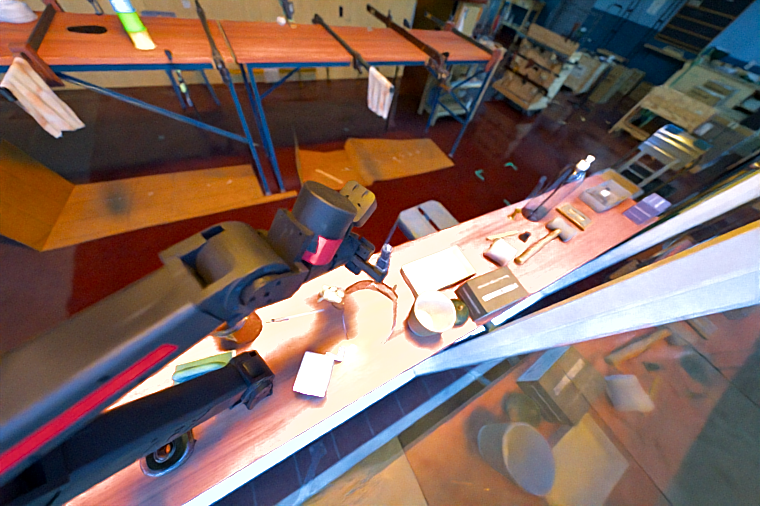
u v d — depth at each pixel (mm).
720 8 4442
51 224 1695
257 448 427
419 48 1883
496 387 1547
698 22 4678
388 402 1290
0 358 129
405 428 1232
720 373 1851
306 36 1665
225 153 2422
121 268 1616
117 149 2229
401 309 619
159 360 164
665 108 3614
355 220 278
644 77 5518
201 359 476
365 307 607
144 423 236
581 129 4143
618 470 1390
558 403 1548
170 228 1844
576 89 5086
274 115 2949
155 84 2904
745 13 4260
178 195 2021
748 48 4338
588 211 989
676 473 1425
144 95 2776
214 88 3094
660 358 1846
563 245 849
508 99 4423
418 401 1314
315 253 228
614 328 376
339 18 3206
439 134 3299
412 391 1337
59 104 1015
